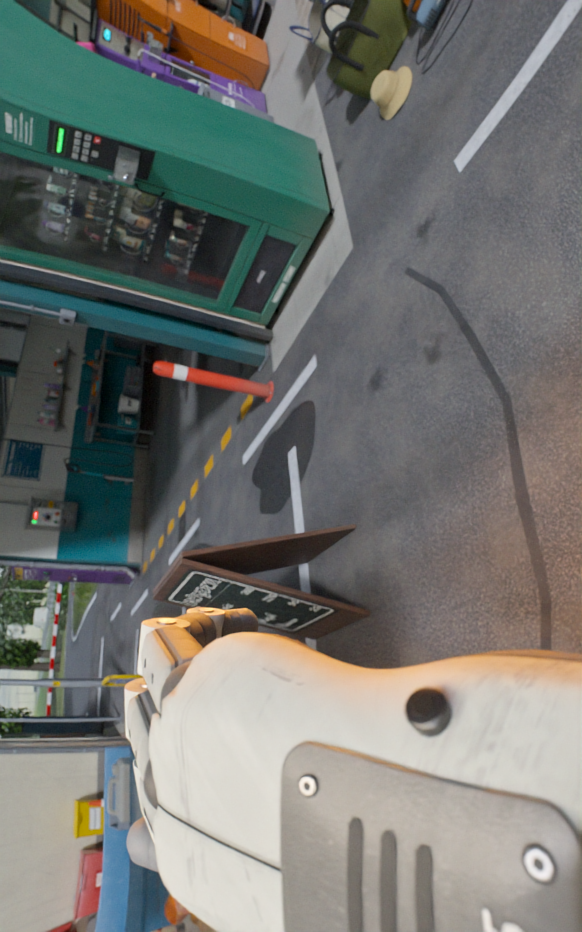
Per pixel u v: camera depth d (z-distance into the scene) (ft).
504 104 5.595
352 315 8.335
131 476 25.697
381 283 7.642
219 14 17.212
